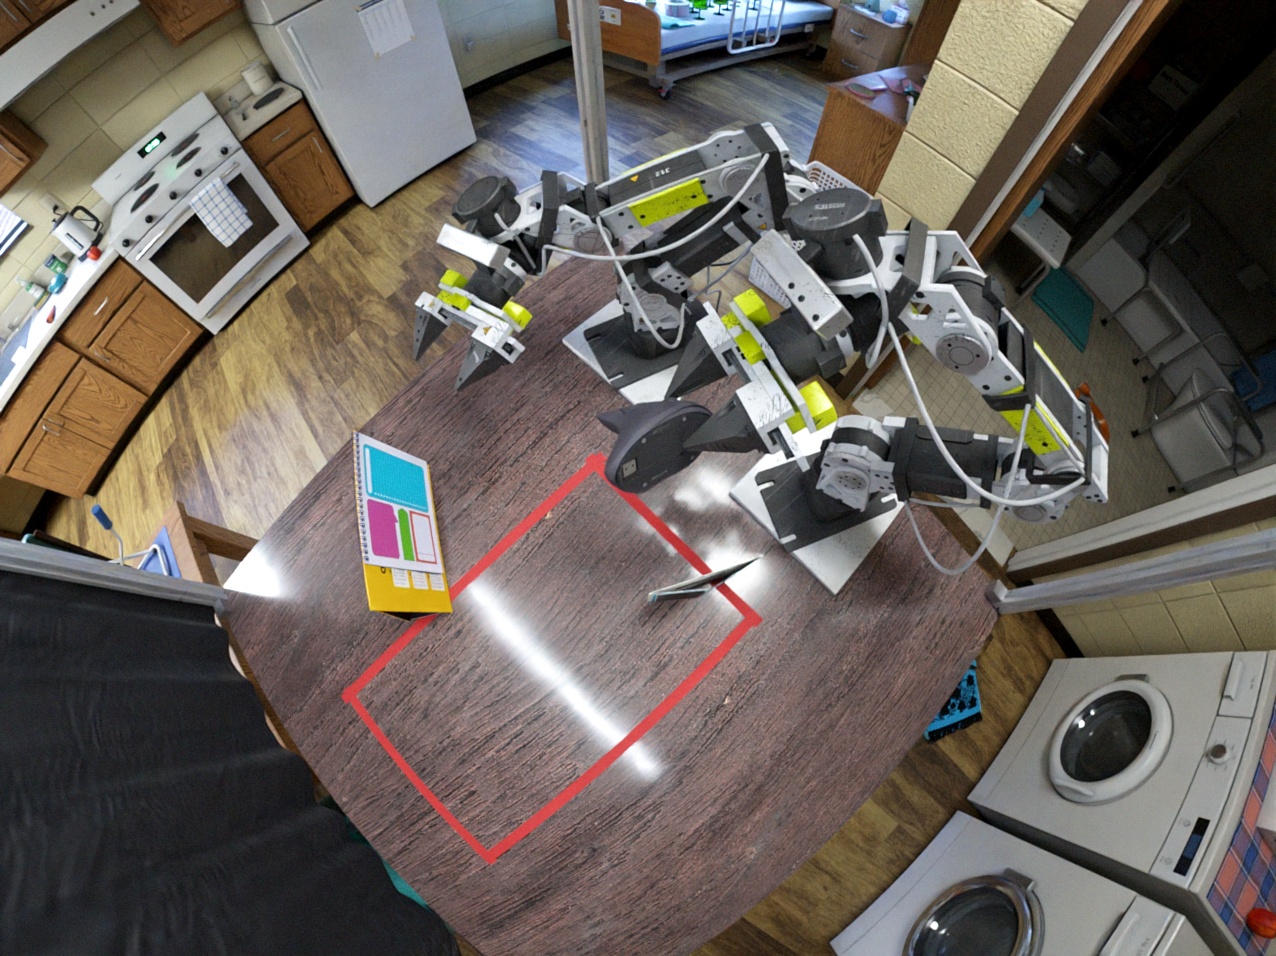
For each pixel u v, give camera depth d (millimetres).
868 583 670
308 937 316
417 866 546
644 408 388
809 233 277
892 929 952
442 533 694
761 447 358
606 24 1786
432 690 630
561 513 702
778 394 335
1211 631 667
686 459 411
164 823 270
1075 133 590
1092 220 1758
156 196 1010
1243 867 309
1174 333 1424
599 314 783
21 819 133
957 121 601
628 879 552
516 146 2117
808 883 1191
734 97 2289
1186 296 1380
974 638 641
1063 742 978
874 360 309
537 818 579
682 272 566
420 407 753
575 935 520
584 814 583
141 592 454
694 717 623
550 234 464
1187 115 911
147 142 1009
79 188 891
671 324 675
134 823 234
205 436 1656
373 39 1170
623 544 690
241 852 340
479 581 675
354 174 1718
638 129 2145
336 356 1738
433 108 1718
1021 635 1404
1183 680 683
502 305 526
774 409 333
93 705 280
